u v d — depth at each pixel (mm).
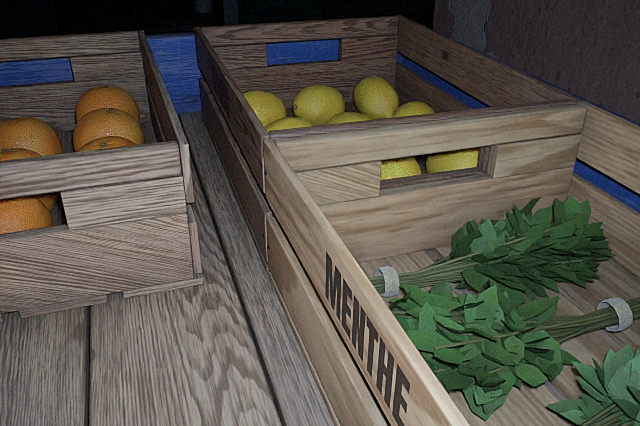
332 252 324
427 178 526
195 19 4383
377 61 878
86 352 438
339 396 354
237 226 591
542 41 862
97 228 450
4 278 445
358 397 319
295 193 381
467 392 371
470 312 399
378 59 877
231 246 559
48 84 753
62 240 445
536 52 878
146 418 381
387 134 469
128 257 470
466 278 459
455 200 524
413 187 510
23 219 473
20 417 381
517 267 475
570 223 485
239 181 596
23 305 460
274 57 884
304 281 407
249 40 806
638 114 717
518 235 495
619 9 721
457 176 533
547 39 851
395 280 457
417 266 519
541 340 387
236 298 490
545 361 387
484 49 1003
